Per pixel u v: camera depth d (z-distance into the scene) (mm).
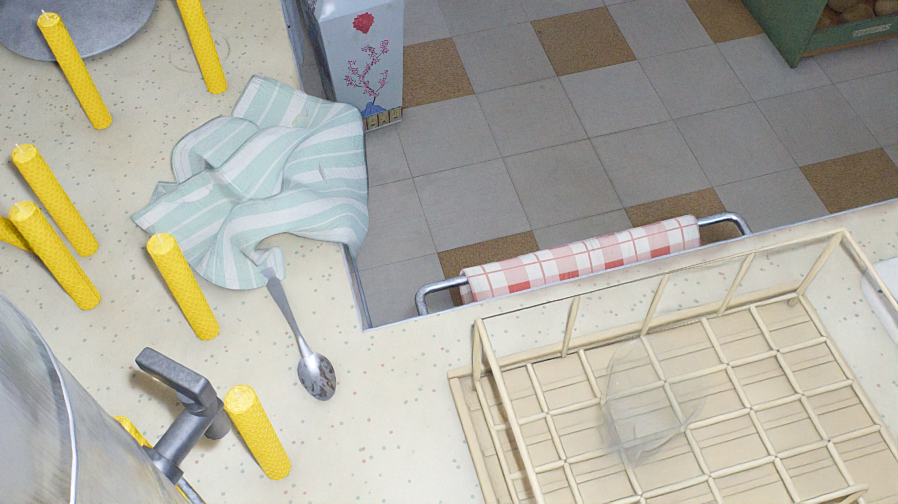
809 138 2015
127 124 847
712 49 2198
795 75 2139
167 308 722
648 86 2122
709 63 2168
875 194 1915
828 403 660
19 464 214
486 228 1872
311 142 800
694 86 2120
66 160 821
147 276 742
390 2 1722
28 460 220
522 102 2095
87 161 820
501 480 628
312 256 752
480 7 2305
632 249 783
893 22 2109
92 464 267
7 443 209
